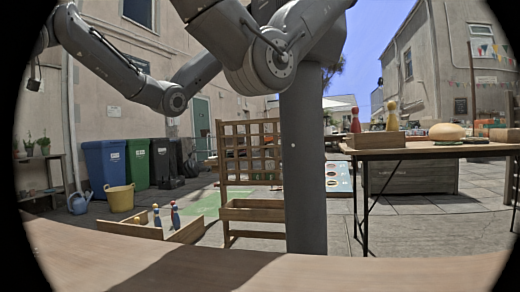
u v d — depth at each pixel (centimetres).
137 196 339.2
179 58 573.9
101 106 357.7
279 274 16.0
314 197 72.4
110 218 239.7
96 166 307.8
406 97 1122.1
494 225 159.7
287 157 73.8
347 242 169.0
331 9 42.6
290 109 71.3
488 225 162.2
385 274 14.9
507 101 189.5
